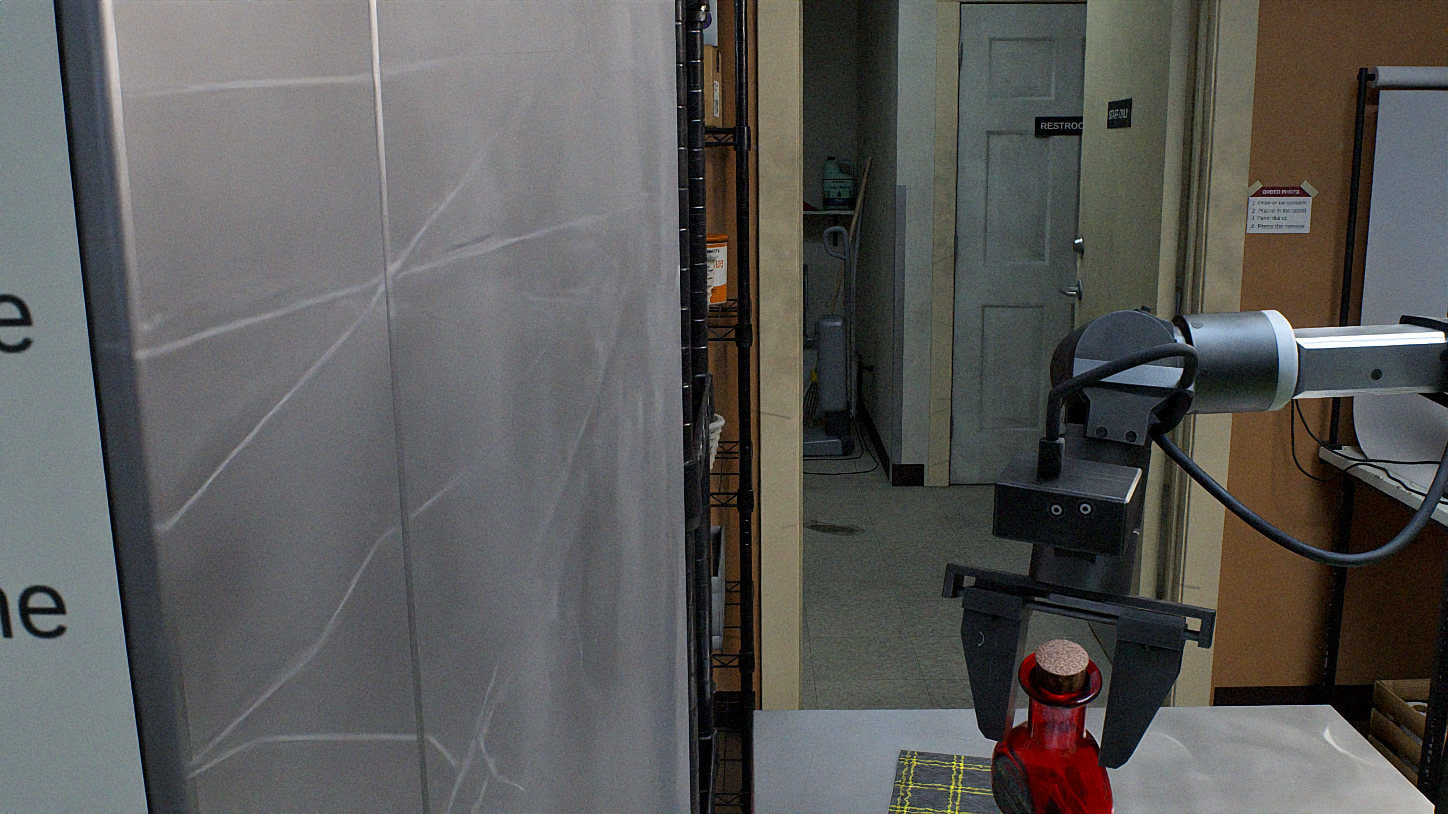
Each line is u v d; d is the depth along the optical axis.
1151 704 0.660
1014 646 0.694
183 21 0.089
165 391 0.086
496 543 0.200
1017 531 0.618
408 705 0.148
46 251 0.080
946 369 5.205
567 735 0.275
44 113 0.079
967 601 0.702
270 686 0.105
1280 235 2.833
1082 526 0.601
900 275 5.141
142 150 0.083
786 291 2.868
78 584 0.085
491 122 0.198
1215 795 1.026
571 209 0.288
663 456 0.587
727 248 2.866
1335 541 2.878
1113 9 3.426
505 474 0.208
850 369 5.906
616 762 0.373
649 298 0.512
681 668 0.722
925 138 5.026
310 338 0.116
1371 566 2.993
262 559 0.104
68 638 0.086
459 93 0.176
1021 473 0.622
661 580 0.568
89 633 0.086
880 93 5.640
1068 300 5.152
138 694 0.087
